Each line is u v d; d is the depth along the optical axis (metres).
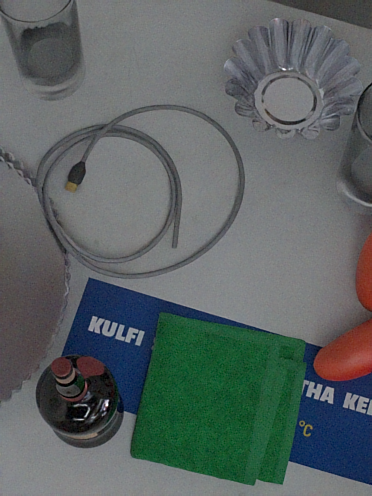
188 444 0.885
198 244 0.945
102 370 0.829
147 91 0.989
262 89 0.989
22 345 0.917
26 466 0.887
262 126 0.955
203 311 0.927
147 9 1.015
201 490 0.881
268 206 0.955
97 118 0.981
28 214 0.952
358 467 0.886
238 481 0.876
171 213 0.948
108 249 0.944
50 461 0.889
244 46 0.959
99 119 0.981
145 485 0.883
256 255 0.942
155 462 0.883
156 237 0.943
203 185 0.961
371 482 0.882
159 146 0.967
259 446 0.884
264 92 0.987
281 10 1.015
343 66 0.958
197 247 0.944
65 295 0.911
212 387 0.899
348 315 0.926
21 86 0.991
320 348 0.917
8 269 0.937
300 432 0.895
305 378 0.909
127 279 0.935
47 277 0.935
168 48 1.002
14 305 0.927
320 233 0.948
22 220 0.950
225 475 0.877
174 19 1.012
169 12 1.014
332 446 0.892
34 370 0.900
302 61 0.983
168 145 0.973
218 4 1.016
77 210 0.954
